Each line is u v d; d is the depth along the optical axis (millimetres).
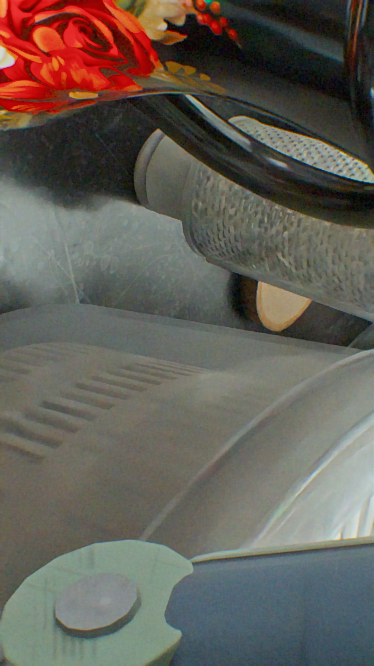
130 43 239
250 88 230
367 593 74
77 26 241
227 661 74
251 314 492
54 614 79
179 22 229
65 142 389
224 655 74
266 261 390
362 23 200
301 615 75
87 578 80
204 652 75
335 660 73
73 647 77
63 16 240
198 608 76
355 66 203
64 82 257
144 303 445
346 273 374
